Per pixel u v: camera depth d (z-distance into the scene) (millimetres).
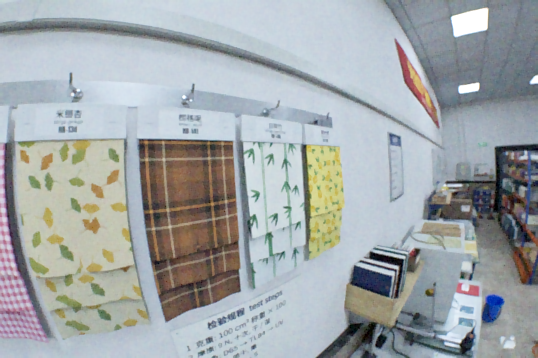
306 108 618
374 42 1134
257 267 446
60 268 204
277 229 484
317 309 645
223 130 399
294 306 562
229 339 417
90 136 252
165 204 324
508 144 3673
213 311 403
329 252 682
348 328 798
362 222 852
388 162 1098
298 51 610
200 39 379
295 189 521
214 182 384
